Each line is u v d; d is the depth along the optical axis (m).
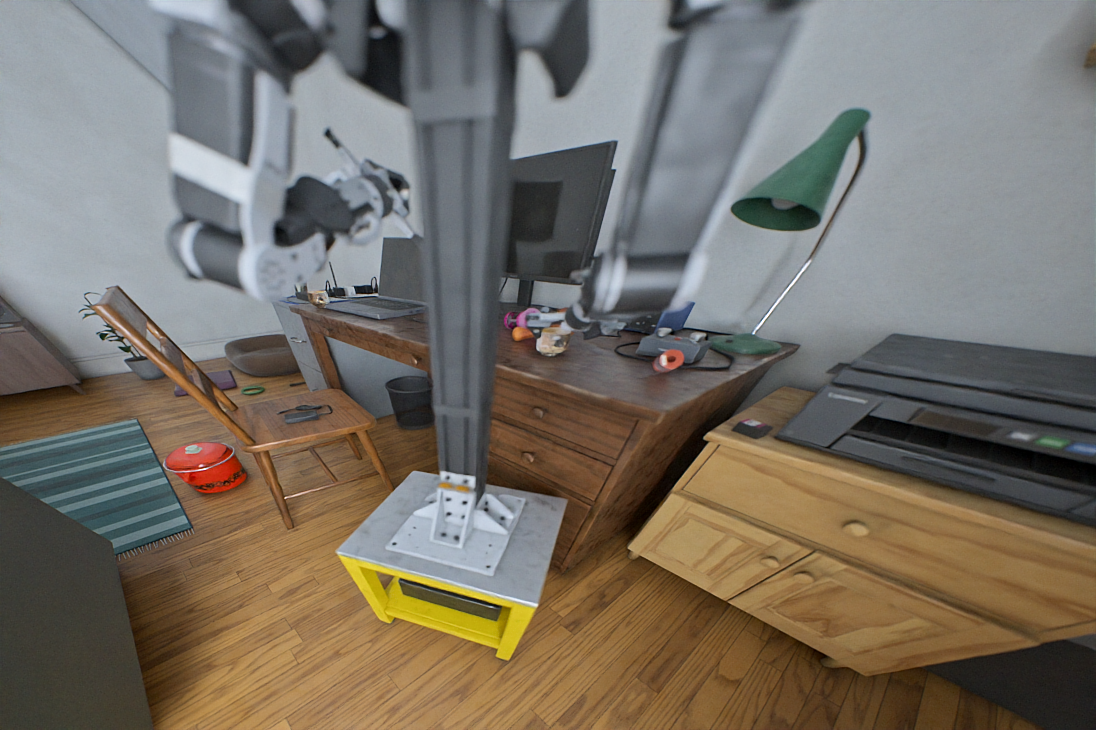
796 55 0.623
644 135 0.225
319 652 0.880
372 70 0.246
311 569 1.098
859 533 0.596
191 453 1.316
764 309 0.850
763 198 0.600
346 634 0.919
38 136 1.839
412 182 1.361
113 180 2.071
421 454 1.663
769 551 0.739
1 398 2.267
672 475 1.069
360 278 1.991
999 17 0.495
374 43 0.238
